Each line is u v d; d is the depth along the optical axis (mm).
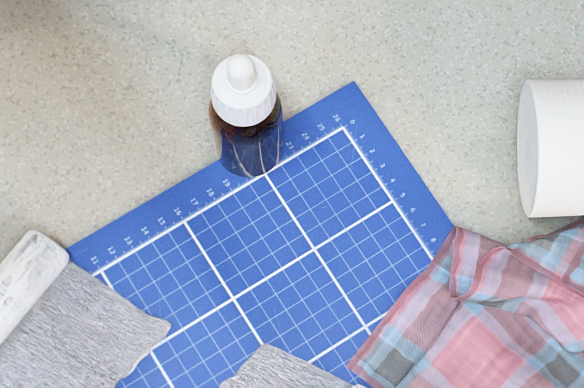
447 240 826
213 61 856
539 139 776
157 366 794
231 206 826
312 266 818
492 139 854
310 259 820
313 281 816
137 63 852
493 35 875
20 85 842
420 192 837
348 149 842
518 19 880
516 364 791
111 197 825
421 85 861
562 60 873
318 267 819
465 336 795
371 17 873
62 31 855
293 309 810
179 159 835
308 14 871
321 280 816
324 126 846
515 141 854
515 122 858
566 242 811
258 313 808
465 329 796
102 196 825
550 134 777
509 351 796
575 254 809
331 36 867
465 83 864
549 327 798
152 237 817
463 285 803
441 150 849
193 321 803
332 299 813
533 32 878
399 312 808
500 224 837
